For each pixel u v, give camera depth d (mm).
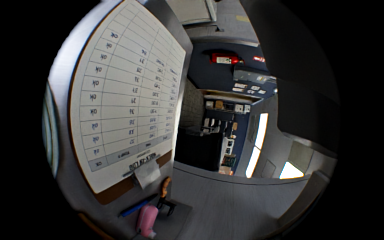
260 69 1125
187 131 2232
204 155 1049
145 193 150
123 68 81
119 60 71
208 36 815
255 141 2937
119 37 54
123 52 71
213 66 1493
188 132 2314
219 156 963
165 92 178
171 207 191
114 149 87
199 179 503
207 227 168
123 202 87
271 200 239
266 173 1549
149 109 145
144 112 135
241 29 677
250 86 1935
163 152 206
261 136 2483
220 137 1339
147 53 107
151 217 113
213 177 537
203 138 1404
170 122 218
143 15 59
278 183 367
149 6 55
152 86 140
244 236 86
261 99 2598
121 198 86
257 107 3270
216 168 802
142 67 109
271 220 107
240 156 4459
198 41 893
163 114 186
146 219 104
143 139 140
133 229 73
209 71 1725
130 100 105
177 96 228
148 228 92
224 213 237
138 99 118
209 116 5019
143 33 82
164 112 188
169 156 240
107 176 70
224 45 877
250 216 186
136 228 80
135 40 77
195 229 158
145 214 112
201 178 515
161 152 198
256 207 231
